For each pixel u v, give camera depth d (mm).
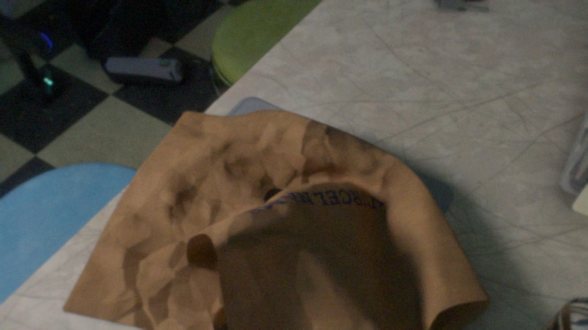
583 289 454
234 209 494
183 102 1681
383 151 504
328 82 622
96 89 1719
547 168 539
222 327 432
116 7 1627
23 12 1989
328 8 717
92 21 1790
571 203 512
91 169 964
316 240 402
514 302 447
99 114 1647
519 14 708
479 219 500
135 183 523
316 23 695
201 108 1664
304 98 604
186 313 434
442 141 563
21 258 847
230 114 586
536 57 651
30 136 1588
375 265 441
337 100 602
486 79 626
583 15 707
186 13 1986
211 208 498
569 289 454
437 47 664
